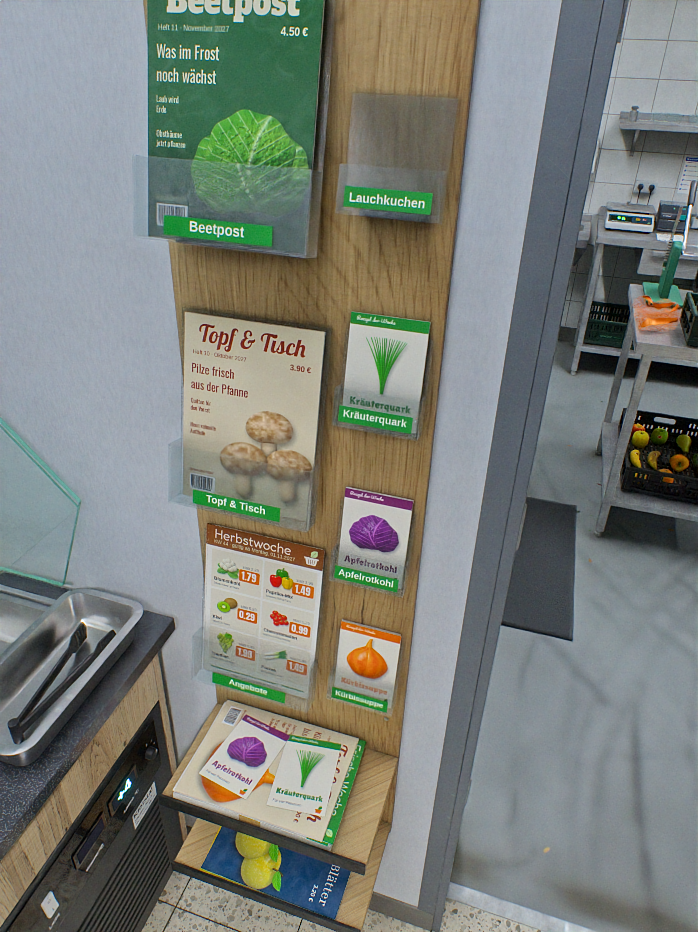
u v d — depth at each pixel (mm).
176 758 1597
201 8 746
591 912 1662
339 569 1048
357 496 1025
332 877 1320
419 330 866
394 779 1351
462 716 1223
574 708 2183
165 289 983
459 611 1110
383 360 891
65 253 1006
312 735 1315
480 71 730
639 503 2849
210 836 1391
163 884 1550
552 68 706
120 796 1264
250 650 1208
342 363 933
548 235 786
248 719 1341
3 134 942
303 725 1334
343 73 756
